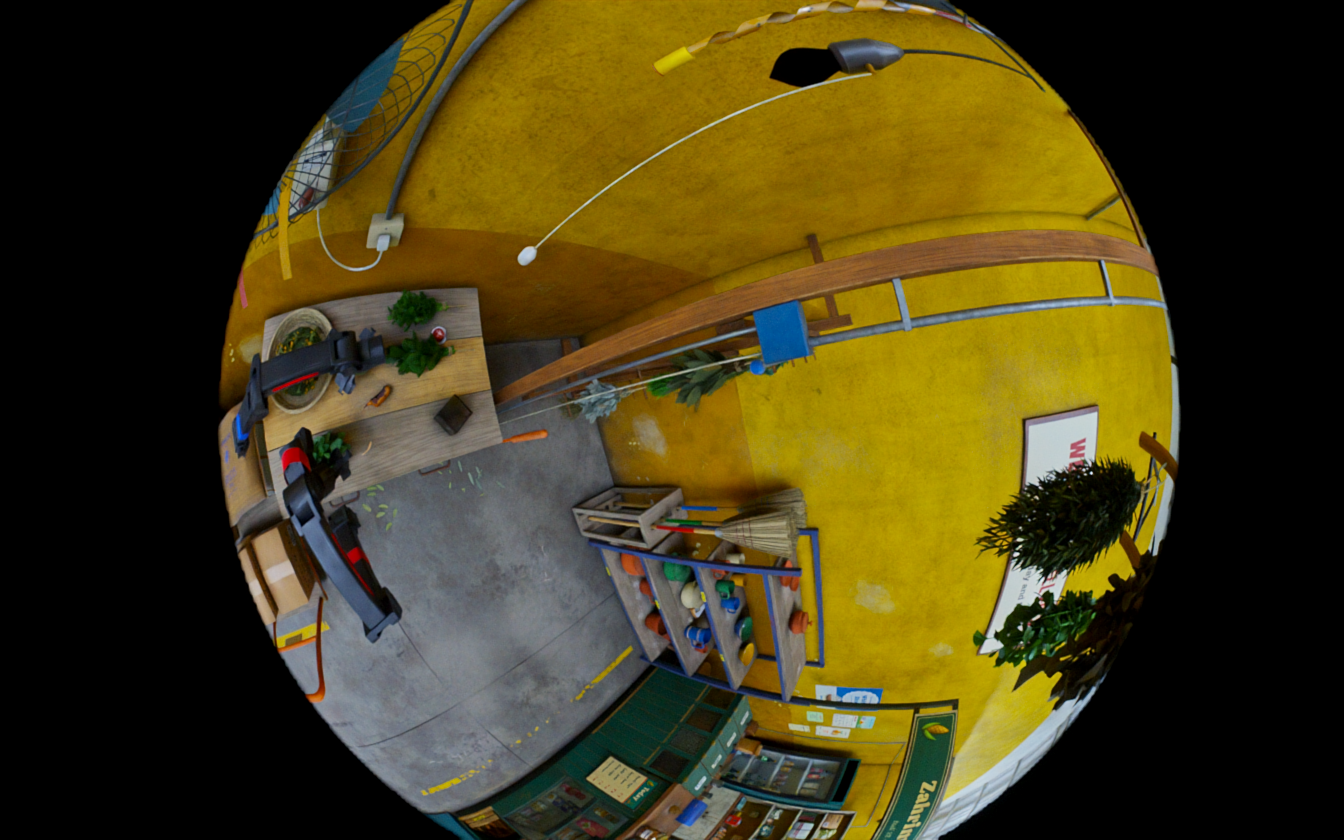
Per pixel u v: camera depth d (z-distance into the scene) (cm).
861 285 40.3
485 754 80.0
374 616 23.3
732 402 164.9
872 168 61.5
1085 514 13.1
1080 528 12.5
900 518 130.6
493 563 139.4
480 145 31.0
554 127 34.9
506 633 132.5
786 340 46.7
